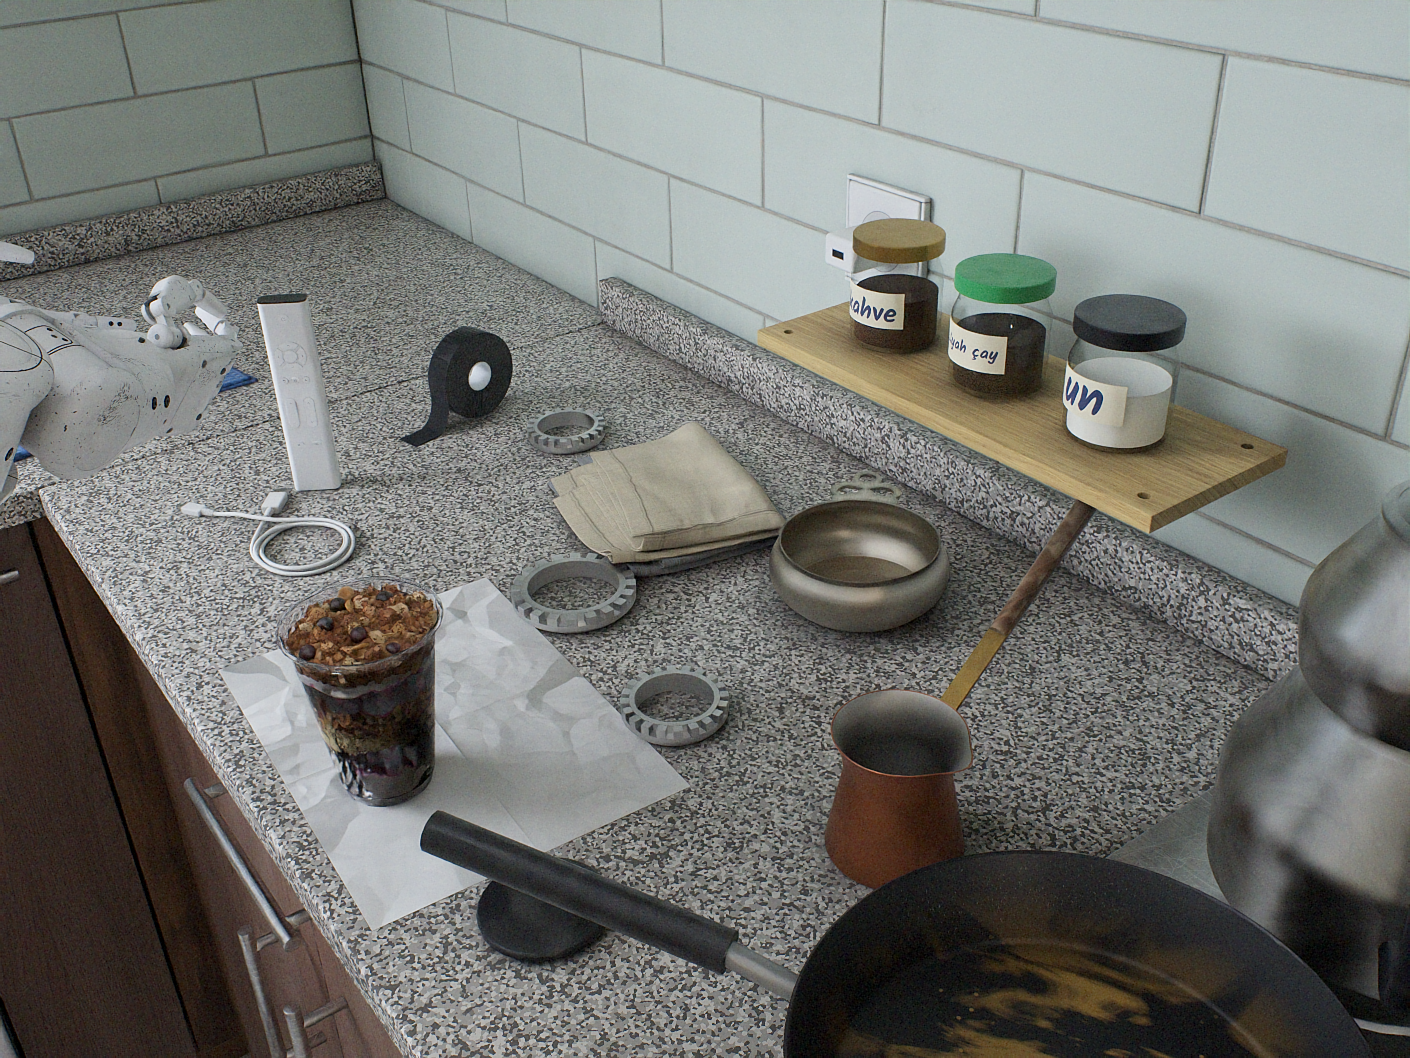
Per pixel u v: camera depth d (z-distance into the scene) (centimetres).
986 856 66.5
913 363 97.3
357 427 132.0
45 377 78.7
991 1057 61.7
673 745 89.4
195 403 100.3
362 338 151.2
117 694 140.4
